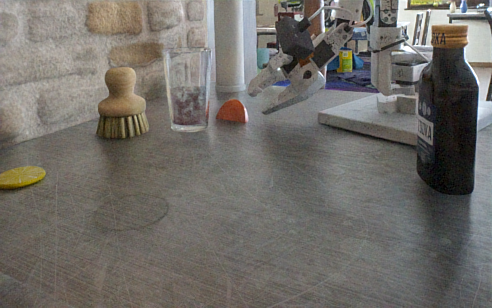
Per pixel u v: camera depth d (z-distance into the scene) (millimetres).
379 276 280
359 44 7754
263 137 574
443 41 387
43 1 619
